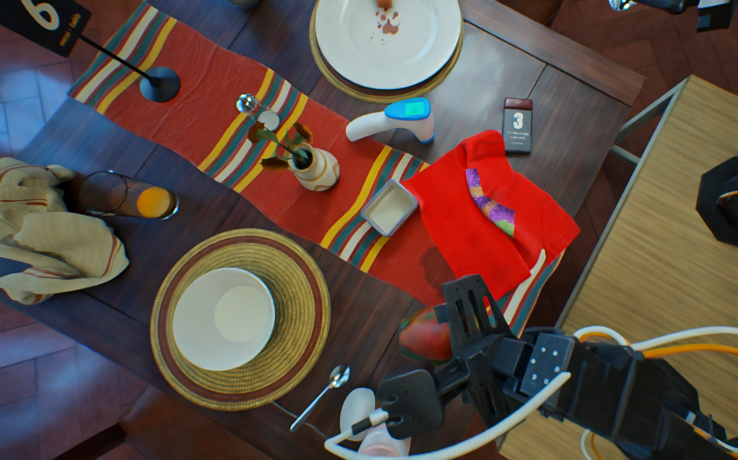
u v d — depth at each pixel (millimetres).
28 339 1274
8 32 1440
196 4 652
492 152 608
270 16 651
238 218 596
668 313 749
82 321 569
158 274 580
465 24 654
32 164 604
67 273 547
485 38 651
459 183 601
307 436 547
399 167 611
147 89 616
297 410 553
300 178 533
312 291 575
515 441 708
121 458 1222
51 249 548
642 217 779
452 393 285
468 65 642
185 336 514
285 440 546
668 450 266
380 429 477
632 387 248
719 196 775
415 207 567
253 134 426
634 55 1466
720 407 724
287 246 586
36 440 1229
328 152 568
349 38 634
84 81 624
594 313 747
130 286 577
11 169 536
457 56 640
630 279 759
